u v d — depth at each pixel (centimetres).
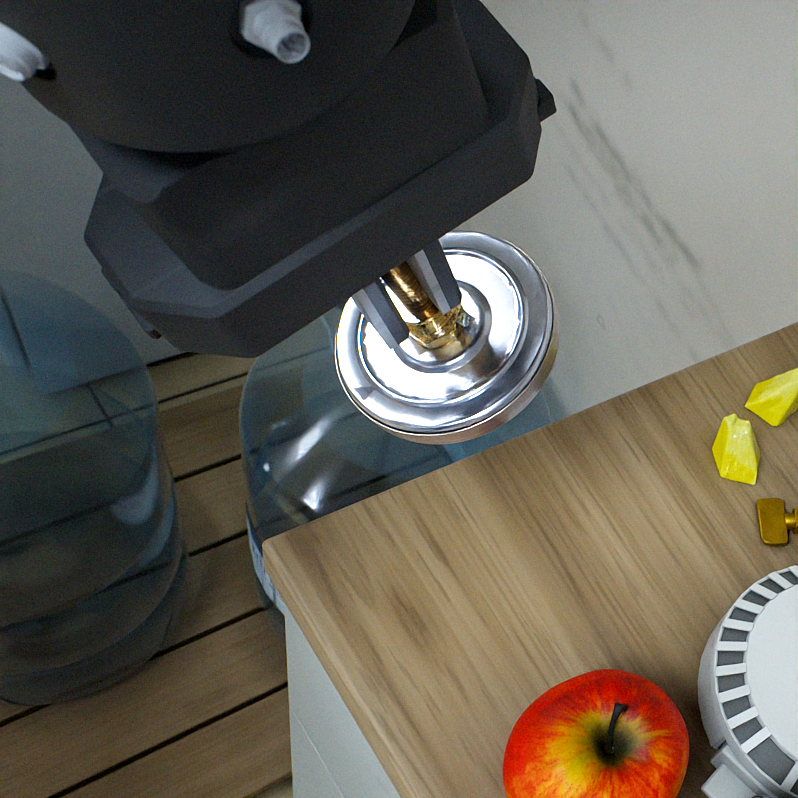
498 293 39.1
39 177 103.9
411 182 27.8
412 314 37.0
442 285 34.4
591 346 101.0
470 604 47.8
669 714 42.2
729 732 46.1
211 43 19.2
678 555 52.6
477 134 28.1
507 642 47.7
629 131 82.9
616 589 50.6
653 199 84.1
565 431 53.4
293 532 46.4
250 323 27.7
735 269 80.0
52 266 113.7
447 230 29.9
